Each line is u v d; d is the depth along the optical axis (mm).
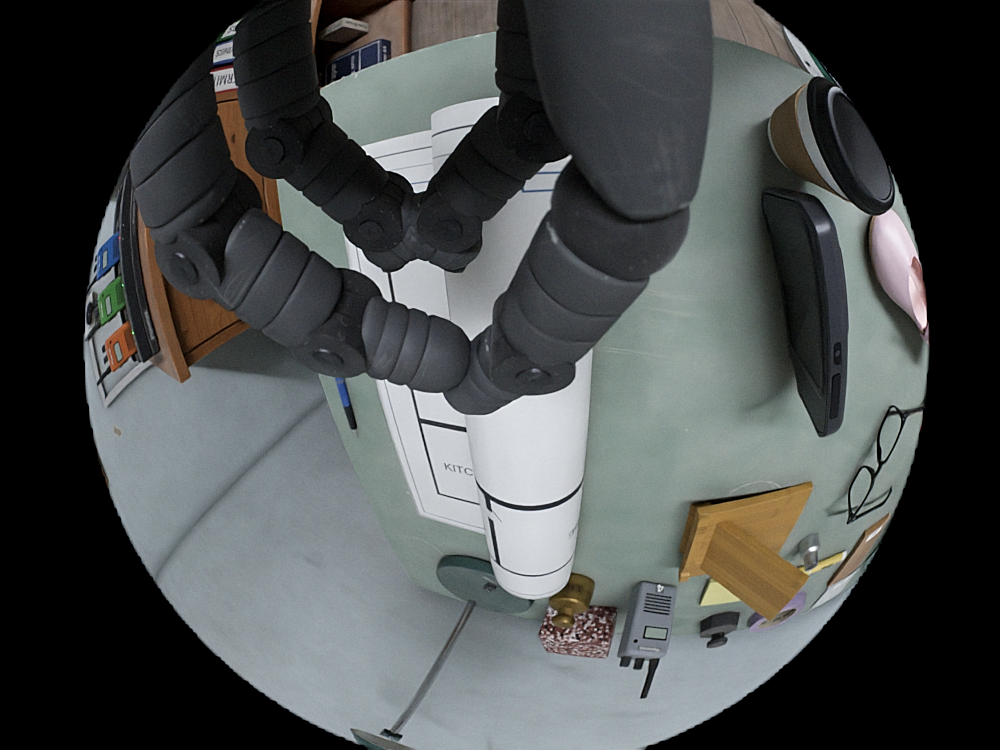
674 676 368
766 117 146
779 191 138
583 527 349
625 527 330
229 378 849
